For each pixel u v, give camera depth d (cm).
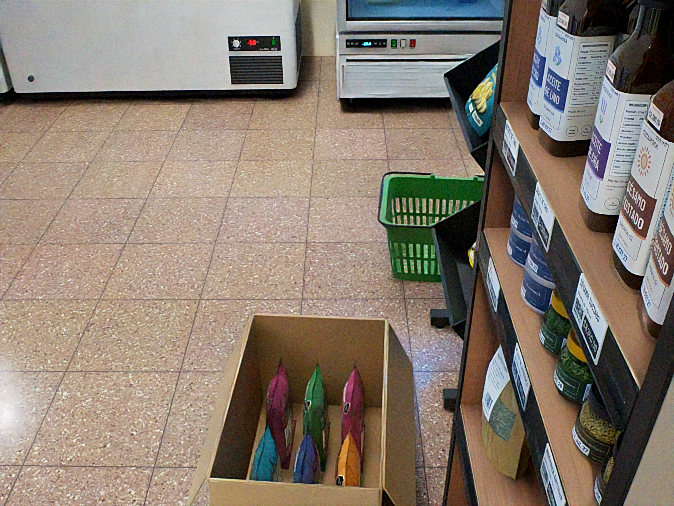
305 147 295.8
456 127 311.9
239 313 203.0
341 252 229.0
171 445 162.2
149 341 193.0
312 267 222.1
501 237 90.1
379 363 162.8
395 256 210.1
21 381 180.0
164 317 201.7
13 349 190.4
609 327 47.7
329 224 243.7
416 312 202.7
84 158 289.5
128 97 346.7
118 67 327.8
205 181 271.2
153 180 272.4
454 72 159.9
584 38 62.1
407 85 316.5
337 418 168.4
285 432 151.7
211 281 216.2
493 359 98.0
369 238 236.0
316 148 294.9
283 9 312.1
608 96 52.5
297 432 164.8
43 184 270.8
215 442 126.5
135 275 219.2
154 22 315.5
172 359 186.8
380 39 303.7
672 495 44.7
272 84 332.6
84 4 310.7
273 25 316.3
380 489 117.7
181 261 225.5
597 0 61.0
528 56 78.7
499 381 95.2
